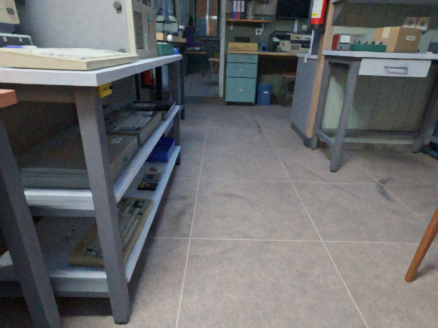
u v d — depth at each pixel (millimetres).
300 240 1249
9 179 540
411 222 1416
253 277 1036
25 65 536
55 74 528
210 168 1942
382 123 2357
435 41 2105
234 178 1810
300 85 2702
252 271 1064
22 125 1349
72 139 926
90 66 555
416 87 2240
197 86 5768
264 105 4119
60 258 883
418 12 2025
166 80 4437
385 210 1514
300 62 2722
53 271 833
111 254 731
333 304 939
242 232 1287
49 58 531
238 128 2917
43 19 905
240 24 4221
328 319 886
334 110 2307
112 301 800
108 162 656
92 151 613
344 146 2428
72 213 687
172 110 1651
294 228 1330
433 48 2032
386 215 1467
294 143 2528
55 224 1044
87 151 613
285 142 2544
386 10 2017
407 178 1915
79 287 805
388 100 2280
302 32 4277
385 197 1650
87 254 858
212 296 950
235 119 3272
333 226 1357
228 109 3775
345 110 1783
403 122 2356
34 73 527
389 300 965
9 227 572
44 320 683
